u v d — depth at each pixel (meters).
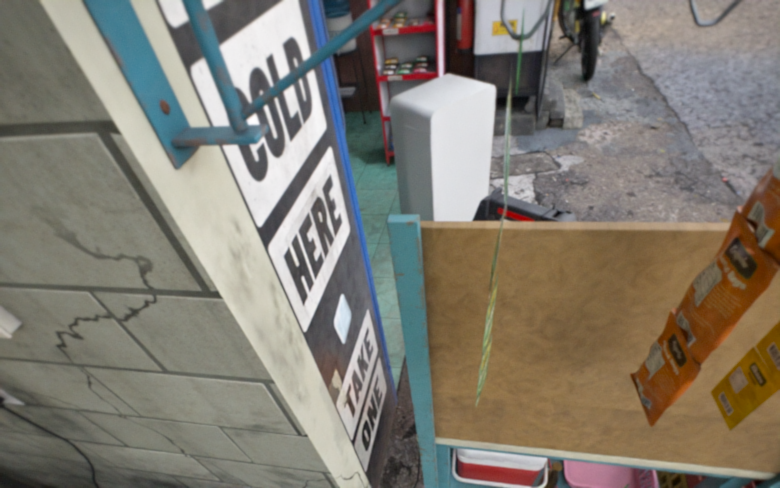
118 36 0.316
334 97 0.937
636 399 0.782
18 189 0.397
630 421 0.846
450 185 2.546
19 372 0.758
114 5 0.310
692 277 0.545
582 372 0.744
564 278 0.581
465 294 0.638
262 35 0.637
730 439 0.837
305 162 0.819
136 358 0.634
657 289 0.570
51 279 0.506
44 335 0.625
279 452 0.860
